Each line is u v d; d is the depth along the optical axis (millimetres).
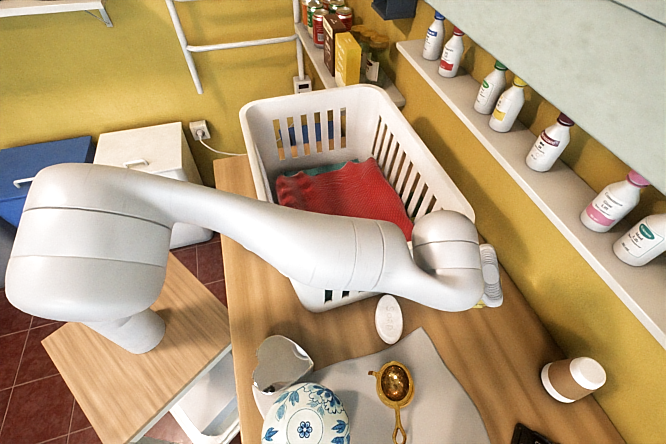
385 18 851
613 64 150
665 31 130
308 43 1249
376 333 645
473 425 552
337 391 579
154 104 1527
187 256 1782
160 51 1371
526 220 650
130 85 1435
